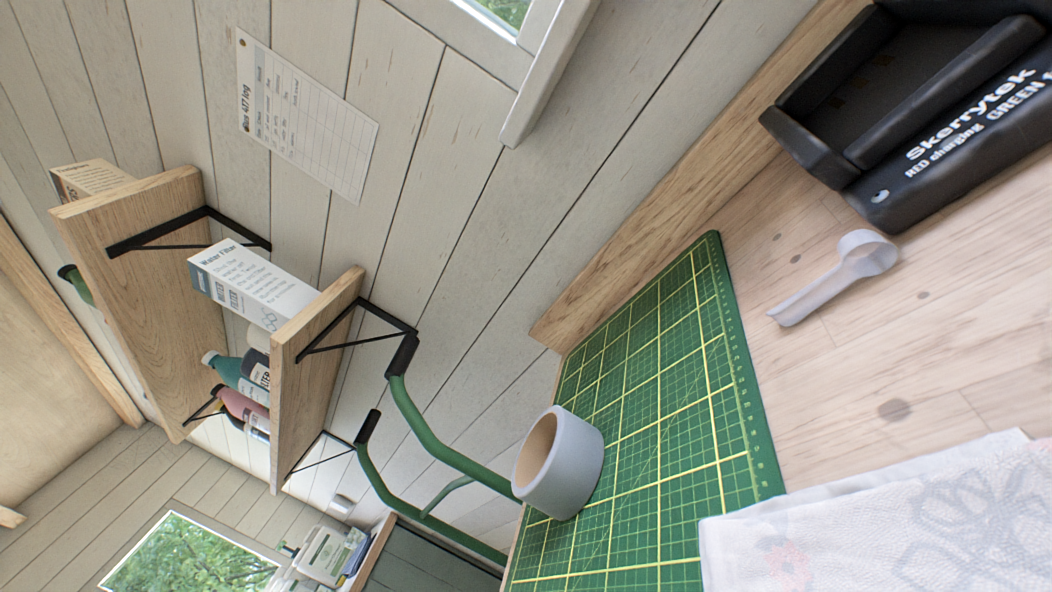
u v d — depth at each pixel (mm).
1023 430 117
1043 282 137
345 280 627
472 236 547
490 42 390
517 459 381
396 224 577
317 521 1893
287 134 533
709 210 405
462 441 962
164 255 662
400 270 638
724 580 159
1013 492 108
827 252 236
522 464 377
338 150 523
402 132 479
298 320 545
